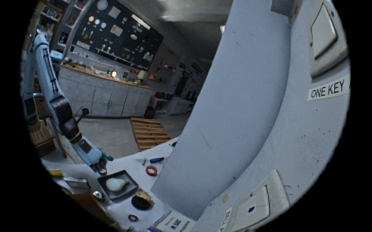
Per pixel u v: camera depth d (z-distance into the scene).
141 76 2.133
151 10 2.095
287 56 0.147
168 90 3.714
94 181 0.117
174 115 3.682
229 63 0.218
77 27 0.920
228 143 0.176
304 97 0.061
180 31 3.136
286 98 0.113
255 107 0.169
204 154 0.192
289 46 0.145
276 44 0.165
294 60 0.108
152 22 2.253
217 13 1.417
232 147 0.169
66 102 0.139
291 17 0.111
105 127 1.315
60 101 0.118
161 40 2.692
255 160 0.113
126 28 1.767
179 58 3.716
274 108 0.147
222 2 1.315
